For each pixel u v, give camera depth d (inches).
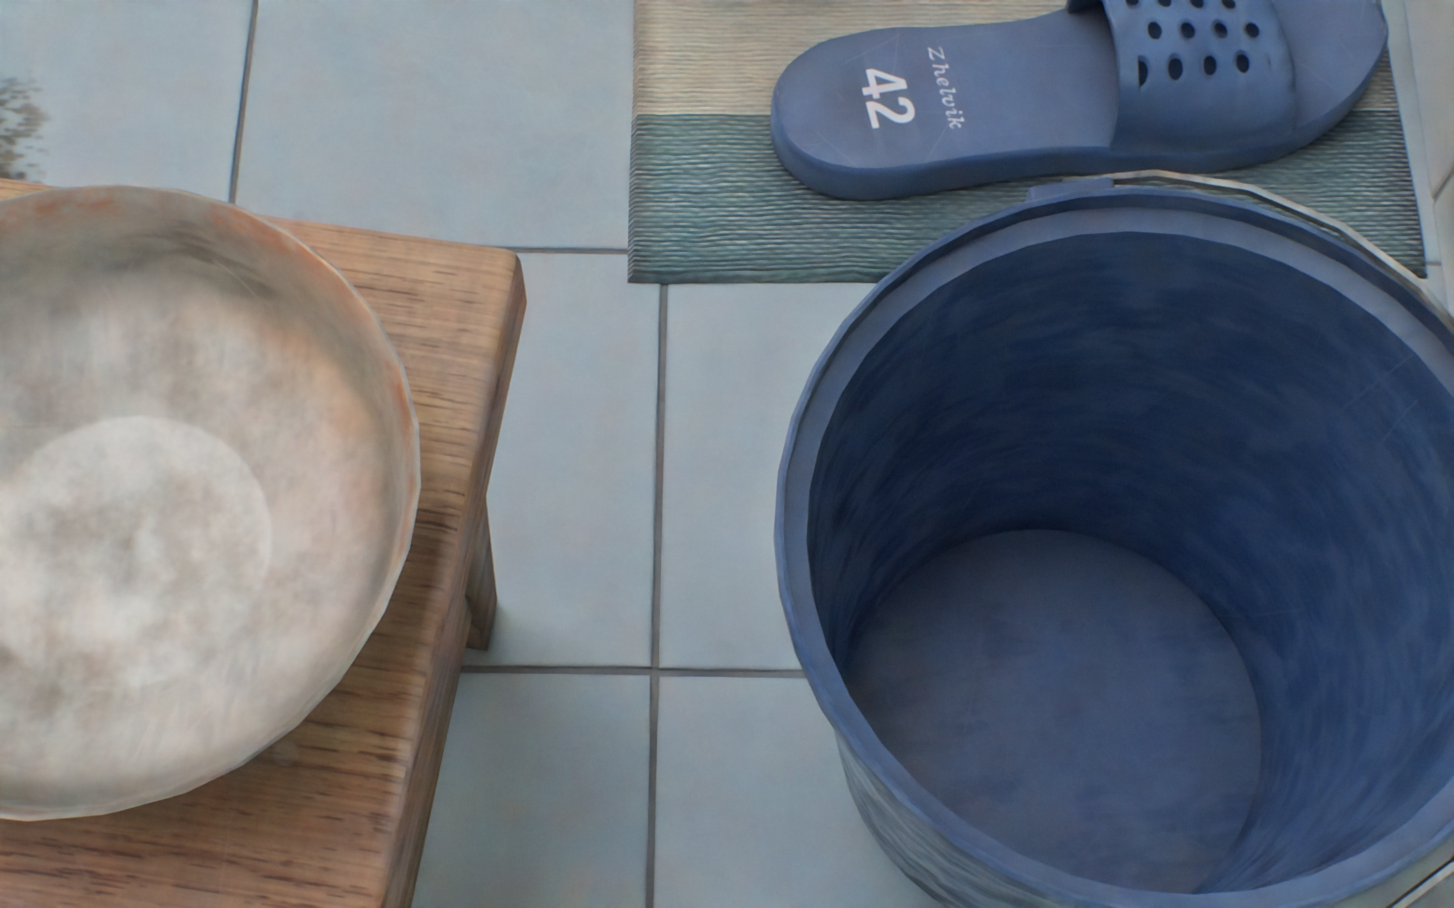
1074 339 29.91
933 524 33.64
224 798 22.48
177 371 23.95
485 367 24.58
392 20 39.18
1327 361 28.44
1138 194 27.39
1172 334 29.61
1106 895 24.13
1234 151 37.07
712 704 33.97
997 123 36.96
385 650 23.16
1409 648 28.55
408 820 22.92
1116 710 33.78
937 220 37.26
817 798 33.37
